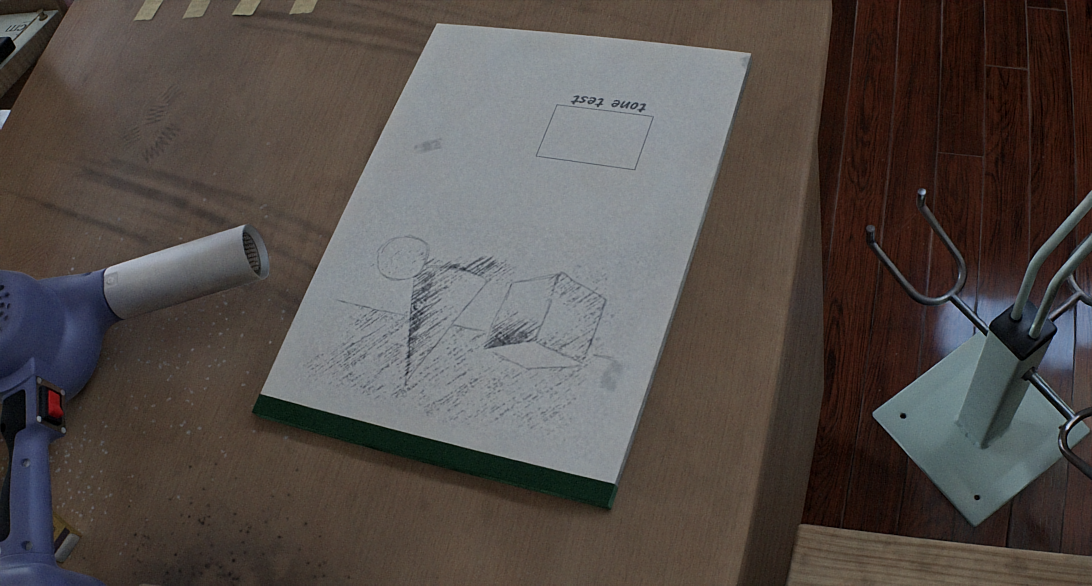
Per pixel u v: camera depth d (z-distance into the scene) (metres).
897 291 1.335
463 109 0.649
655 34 0.651
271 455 0.580
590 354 0.551
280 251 0.644
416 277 0.599
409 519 0.542
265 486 0.572
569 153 0.613
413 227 0.616
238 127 0.704
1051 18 1.468
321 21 0.733
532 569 0.514
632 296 0.560
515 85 0.647
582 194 0.598
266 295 0.631
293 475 0.571
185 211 0.681
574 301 0.568
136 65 0.767
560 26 0.674
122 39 0.787
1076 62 1.422
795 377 0.794
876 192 1.408
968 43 1.483
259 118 0.703
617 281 0.567
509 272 0.586
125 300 0.596
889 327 1.315
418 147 0.643
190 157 0.703
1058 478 1.168
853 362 1.306
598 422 0.532
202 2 0.780
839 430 1.271
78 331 0.594
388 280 0.603
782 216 0.570
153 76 0.755
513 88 0.647
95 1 0.824
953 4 1.522
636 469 0.525
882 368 1.293
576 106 0.628
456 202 0.617
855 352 1.312
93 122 0.749
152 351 0.634
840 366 1.308
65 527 0.577
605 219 0.586
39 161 0.747
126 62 0.772
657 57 0.631
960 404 1.239
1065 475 1.167
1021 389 1.070
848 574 0.512
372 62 0.700
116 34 0.793
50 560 0.527
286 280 0.633
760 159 0.590
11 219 0.726
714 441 0.522
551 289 0.574
